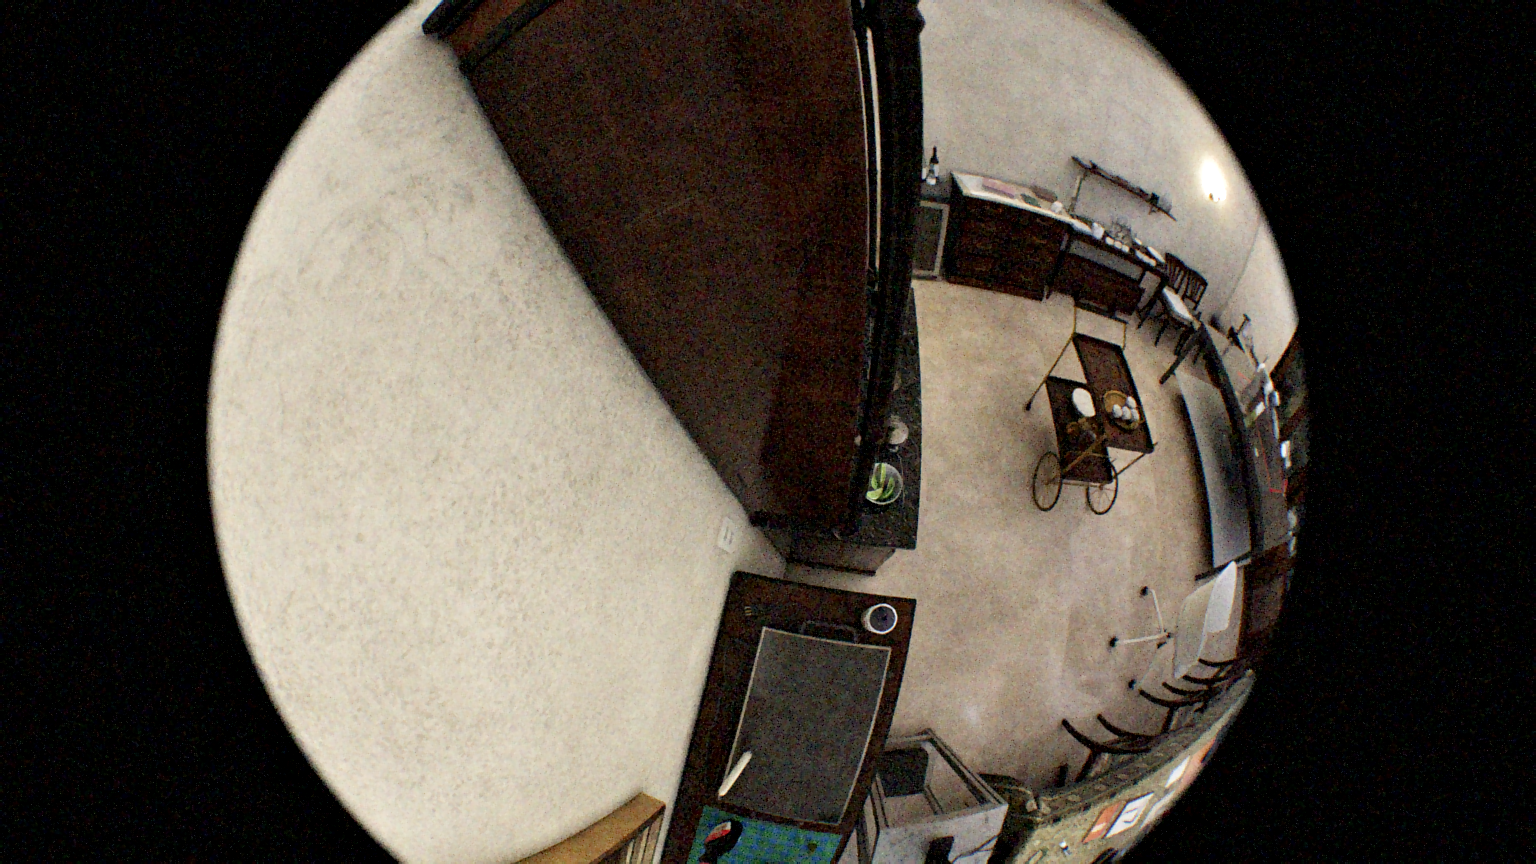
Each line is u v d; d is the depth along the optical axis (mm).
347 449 107
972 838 348
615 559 424
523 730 230
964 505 1744
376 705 78
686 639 662
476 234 180
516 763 202
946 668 1360
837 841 467
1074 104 876
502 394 243
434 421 180
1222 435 888
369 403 123
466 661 188
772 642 765
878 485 967
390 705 92
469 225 170
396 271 122
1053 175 1563
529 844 145
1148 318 1954
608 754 372
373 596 114
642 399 457
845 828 490
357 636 89
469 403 211
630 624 460
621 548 437
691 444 618
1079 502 1538
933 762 1023
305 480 70
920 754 1009
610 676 404
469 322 198
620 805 371
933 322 2389
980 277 2412
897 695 675
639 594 484
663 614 560
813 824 515
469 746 154
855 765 566
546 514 305
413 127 76
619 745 405
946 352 2240
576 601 348
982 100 1329
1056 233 1704
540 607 291
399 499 150
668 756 579
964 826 389
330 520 89
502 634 237
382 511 135
